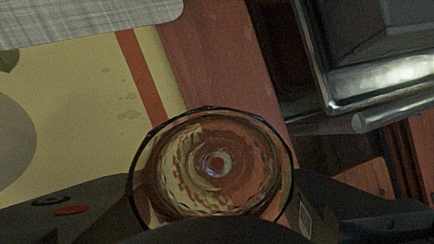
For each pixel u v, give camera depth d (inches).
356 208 3.24
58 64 8.04
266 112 10.92
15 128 7.64
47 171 7.96
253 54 10.66
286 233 2.01
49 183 7.98
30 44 7.70
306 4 11.96
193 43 9.69
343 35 11.04
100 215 3.04
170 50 9.37
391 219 3.15
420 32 9.60
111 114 8.63
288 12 23.40
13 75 7.62
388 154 43.01
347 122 10.95
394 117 11.18
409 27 8.92
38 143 7.86
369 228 3.03
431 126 37.43
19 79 7.67
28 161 7.77
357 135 47.34
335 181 5.22
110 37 8.60
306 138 42.93
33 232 2.16
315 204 3.92
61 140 8.09
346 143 46.33
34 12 7.73
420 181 37.59
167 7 9.23
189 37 9.63
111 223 3.30
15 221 2.78
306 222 4.04
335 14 11.06
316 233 3.61
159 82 9.22
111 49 8.61
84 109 8.32
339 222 2.86
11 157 7.61
